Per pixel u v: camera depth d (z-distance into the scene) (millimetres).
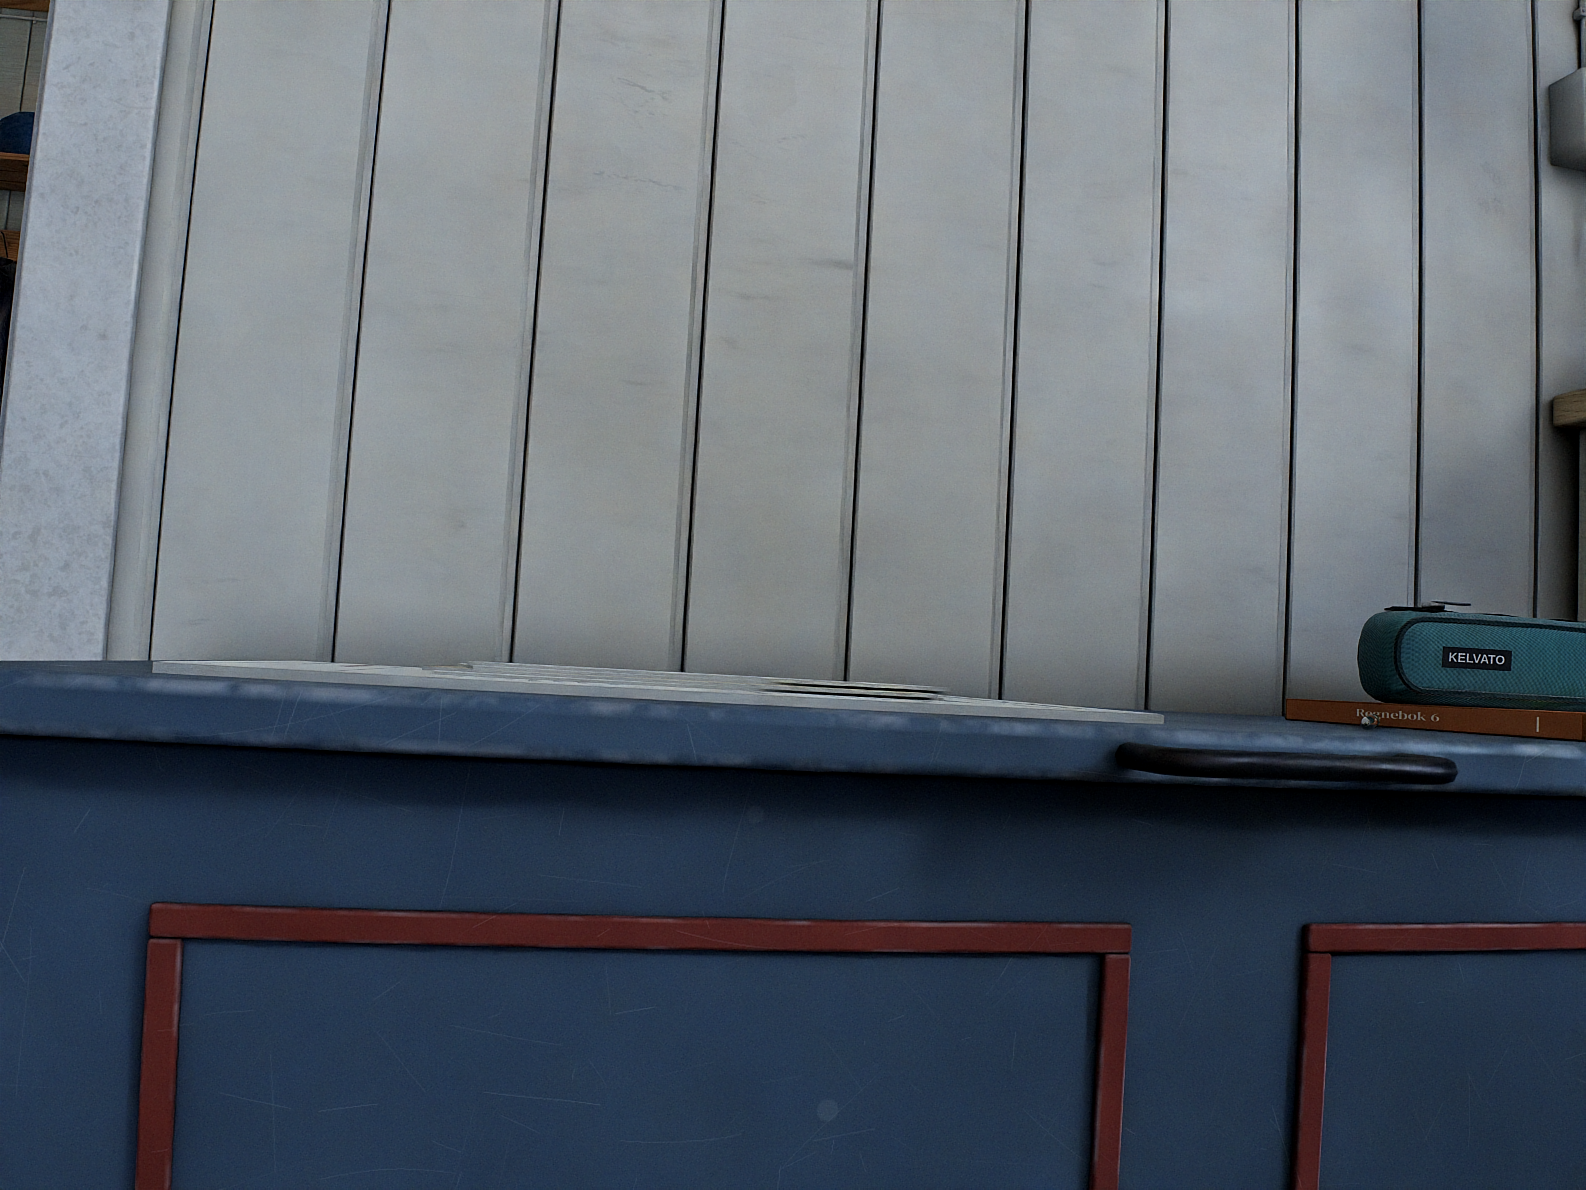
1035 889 498
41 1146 423
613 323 883
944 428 927
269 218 840
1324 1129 518
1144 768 452
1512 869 542
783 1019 476
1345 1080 521
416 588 849
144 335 821
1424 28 1027
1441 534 1006
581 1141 459
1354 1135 521
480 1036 454
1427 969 531
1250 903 516
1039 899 498
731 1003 473
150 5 819
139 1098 427
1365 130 1010
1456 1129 531
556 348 874
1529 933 537
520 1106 456
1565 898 547
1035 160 951
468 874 456
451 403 859
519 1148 455
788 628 897
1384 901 529
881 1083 482
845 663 913
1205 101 982
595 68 888
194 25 836
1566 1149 542
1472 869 538
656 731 440
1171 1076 506
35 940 426
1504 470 1021
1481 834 539
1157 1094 504
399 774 453
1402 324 1008
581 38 887
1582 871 549
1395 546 997
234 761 442
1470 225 1026
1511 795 545
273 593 830
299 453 837
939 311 930
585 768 466
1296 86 1005
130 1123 429
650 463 883
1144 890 507
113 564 808
